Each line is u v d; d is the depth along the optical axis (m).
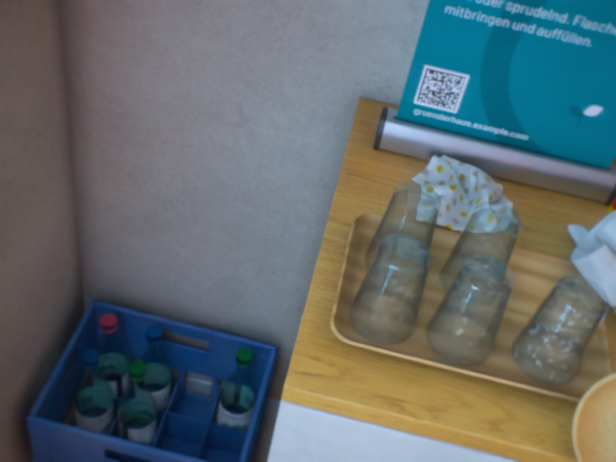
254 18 1.083
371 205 0.947
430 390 0.750
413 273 0.862
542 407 0.756
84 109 1.251
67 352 1.440
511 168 1.014
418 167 1.022
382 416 0.728
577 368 0.795
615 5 0.856
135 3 1.103
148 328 1.485
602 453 0.717
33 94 1.110
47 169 1.229
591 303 0.859
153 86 1.194
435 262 0.881
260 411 1.502
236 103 1.186
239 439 1.598
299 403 0.740
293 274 1.417
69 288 1.480
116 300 1.569
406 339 0.788
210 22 1.100
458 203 0.967
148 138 1.266
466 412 0.737
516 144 1.011
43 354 1.424
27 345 1.331
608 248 0.854
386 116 1.018
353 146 1.034
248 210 1.331
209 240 1.400
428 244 0.900
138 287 1.528
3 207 1.103
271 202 1.309
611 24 0.872
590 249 0.915
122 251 1.465
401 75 1.098
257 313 1.511
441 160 1.002
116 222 1.415
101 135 1.281
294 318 1.500
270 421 1.730
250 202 1.318
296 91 1.150
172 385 1.726
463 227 0.933
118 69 1.185
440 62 0.949
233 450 1.631
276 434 0.785
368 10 1.042
